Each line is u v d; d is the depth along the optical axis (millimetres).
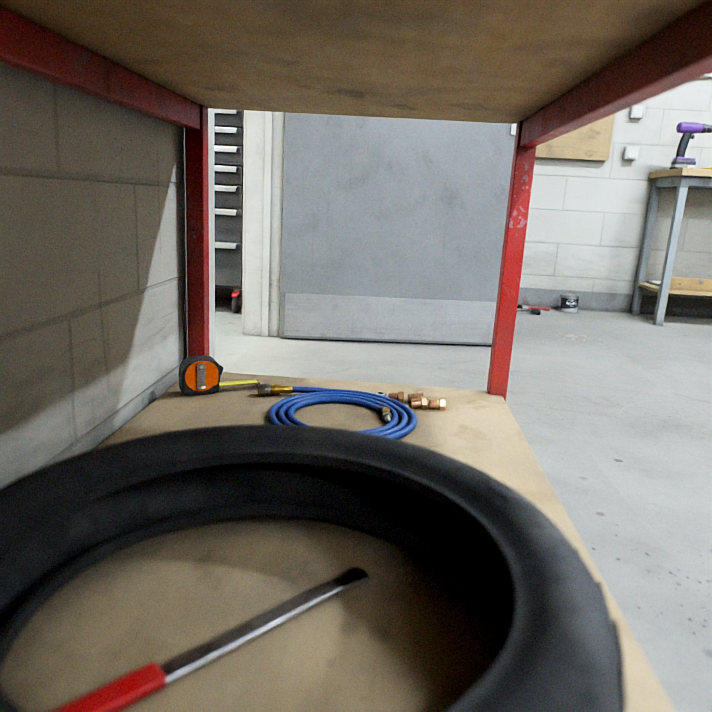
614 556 1082
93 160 933
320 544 740
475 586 626
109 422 1049
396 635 592
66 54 755
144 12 628
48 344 844
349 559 713
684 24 537
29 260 786
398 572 693
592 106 782
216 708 496
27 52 677
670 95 3508
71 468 643
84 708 476
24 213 769
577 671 396
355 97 1071
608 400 1993
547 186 3670
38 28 694
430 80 889
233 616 606
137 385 1157
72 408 921
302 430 780
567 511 1236
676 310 3800
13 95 731
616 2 520
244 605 623
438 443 1076
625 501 1294
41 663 533
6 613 576
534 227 3733
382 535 768
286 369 2140
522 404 1902
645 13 544
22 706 488
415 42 685
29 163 772
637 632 888
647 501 1299
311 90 1026
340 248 2507
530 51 695
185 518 729
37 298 810
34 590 581
